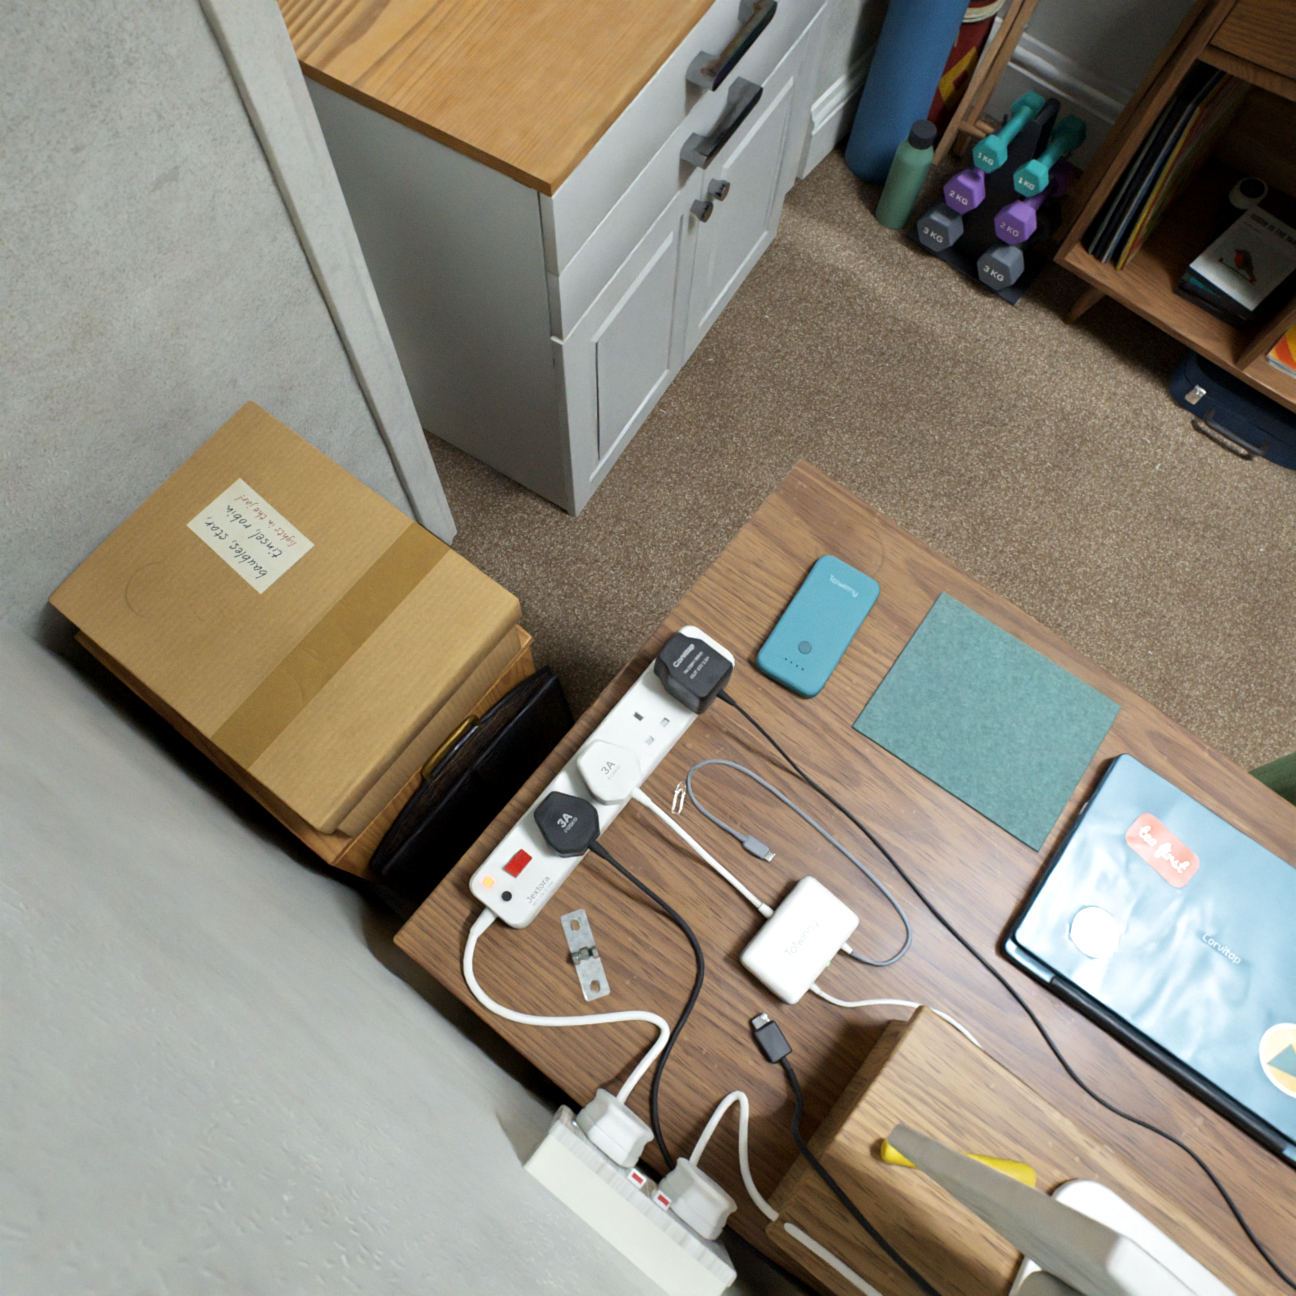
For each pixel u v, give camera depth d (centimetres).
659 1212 59.8
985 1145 70.8
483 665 99.0
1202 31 137.9
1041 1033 82.7
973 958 84.4
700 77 117.1
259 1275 26.5
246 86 81.3
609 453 175.0
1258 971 82.7
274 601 92.9
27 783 52.8
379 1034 63.9
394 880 112.3
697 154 128.7
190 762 115.4
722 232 164.6
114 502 102.2
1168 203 175.4
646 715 86.8
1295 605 176.1
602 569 174.8
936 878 86.4
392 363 126.2
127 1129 28.1
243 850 88.3
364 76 107.0
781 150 171.4
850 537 96.2
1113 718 91.0
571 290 122.4
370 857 110.0
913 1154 57.1
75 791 59.6
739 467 181.7
